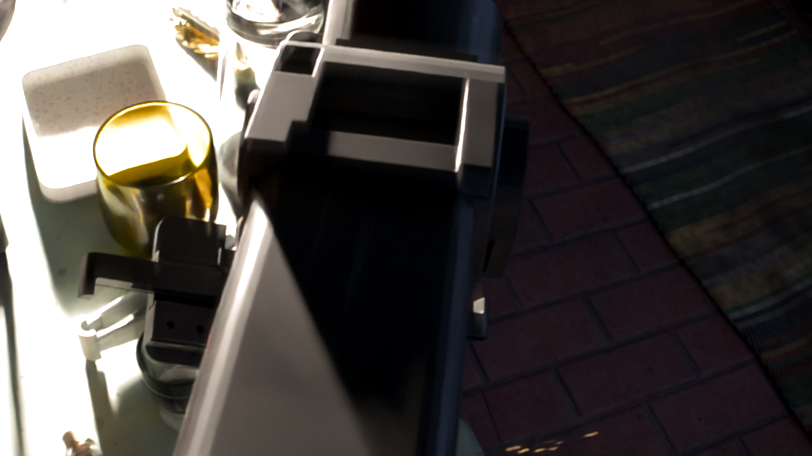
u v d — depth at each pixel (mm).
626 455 1665
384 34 374
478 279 306
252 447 205
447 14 378
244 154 270
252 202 285
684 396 1735
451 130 288
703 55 2237
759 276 1885
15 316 717
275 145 268
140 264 440
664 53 2230
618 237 1928
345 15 386
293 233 252
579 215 1953
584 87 2142
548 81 2146
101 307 727
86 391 686
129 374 697
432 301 240
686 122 2109
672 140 2075
